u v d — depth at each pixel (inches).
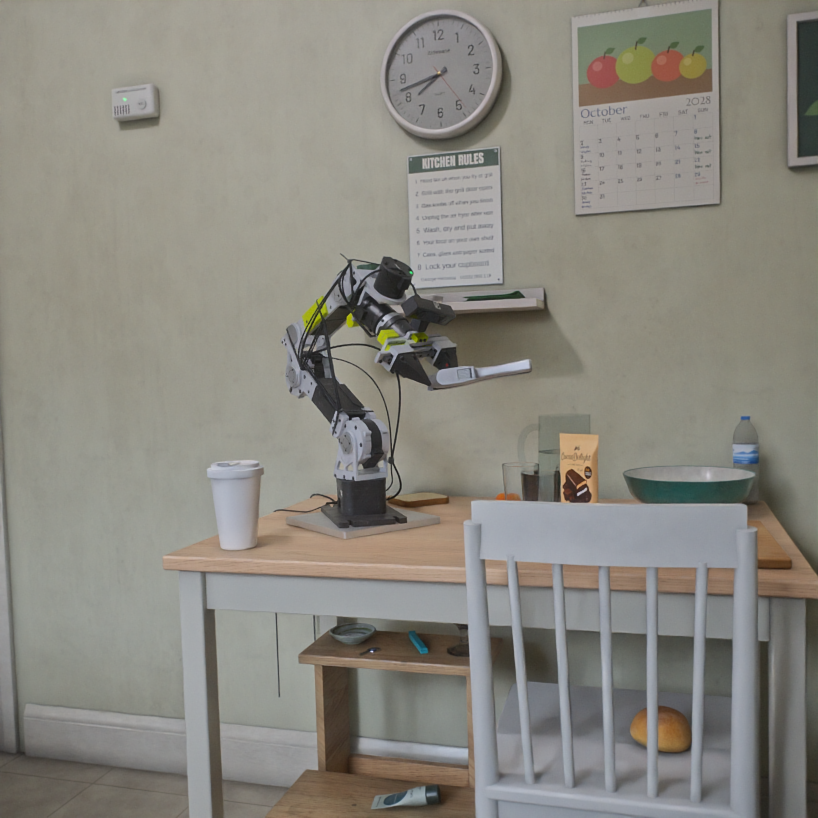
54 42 88.00
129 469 88.58
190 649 56.69
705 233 71.26
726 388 71.54
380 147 78.79
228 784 85.76
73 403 90.04
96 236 87.99
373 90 78.65
